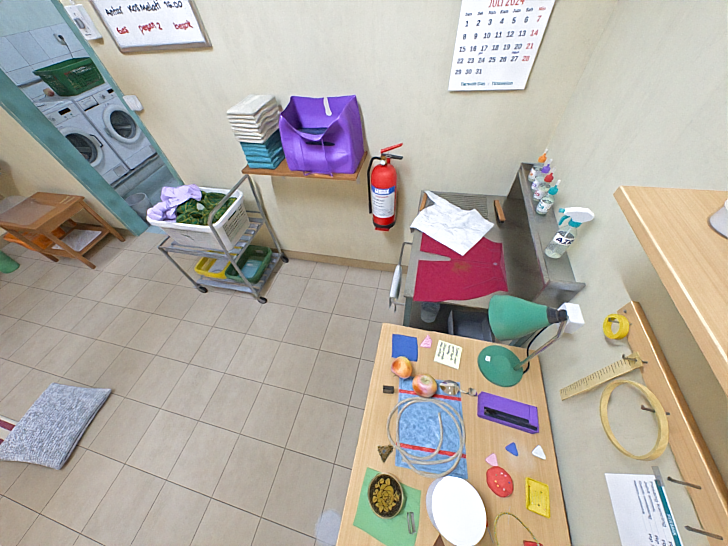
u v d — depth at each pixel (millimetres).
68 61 3028
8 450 1500
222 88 1378
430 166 1429
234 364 1831
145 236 2827
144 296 2296
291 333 1942
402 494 721
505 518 705
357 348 1824
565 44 950
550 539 674
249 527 1295
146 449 1549
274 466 1441
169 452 1529
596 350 717
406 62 1103
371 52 1106
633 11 765
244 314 2084
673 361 509
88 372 1891
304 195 1811
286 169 1400
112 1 1185
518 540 678
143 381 1812
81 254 2491
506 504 722
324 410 1595
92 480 1476
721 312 290
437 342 1028
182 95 1463
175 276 2414
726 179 463
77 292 2398
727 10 503
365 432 859
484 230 1238
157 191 3397
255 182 1829
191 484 1424
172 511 1360
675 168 563
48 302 2352
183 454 1516
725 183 464
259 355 1856
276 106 1327
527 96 1092
